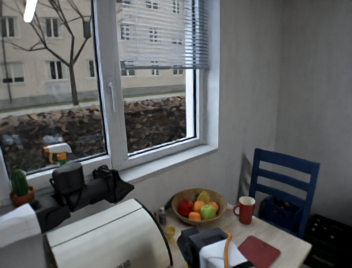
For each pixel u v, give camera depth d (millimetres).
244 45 1337
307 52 1525
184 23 1093
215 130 1328
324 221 1582
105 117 937
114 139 973
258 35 1426
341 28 1305
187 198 1132
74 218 810
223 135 1355
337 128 1457
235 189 1576
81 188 512
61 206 462
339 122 1439
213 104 1302
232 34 1241
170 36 1059
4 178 704
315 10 1410
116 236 700
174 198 1074
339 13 1290
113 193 566
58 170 480
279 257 764
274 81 1686
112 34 901
